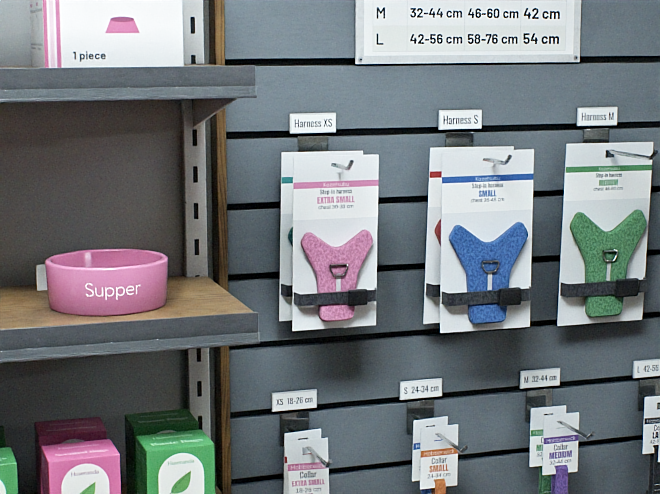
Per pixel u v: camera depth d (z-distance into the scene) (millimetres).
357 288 1808
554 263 2010
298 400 1911
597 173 1963
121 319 1541
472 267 1843
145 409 1835
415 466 1946
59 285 1569
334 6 1843
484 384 2005
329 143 1871
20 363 1772
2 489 1539
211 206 1866
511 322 1887
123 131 1768
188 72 1496
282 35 1826
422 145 1915
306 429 1924
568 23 1952
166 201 1800
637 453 2108
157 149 1785
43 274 1715
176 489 1604
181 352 1839
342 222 1784
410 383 1962
